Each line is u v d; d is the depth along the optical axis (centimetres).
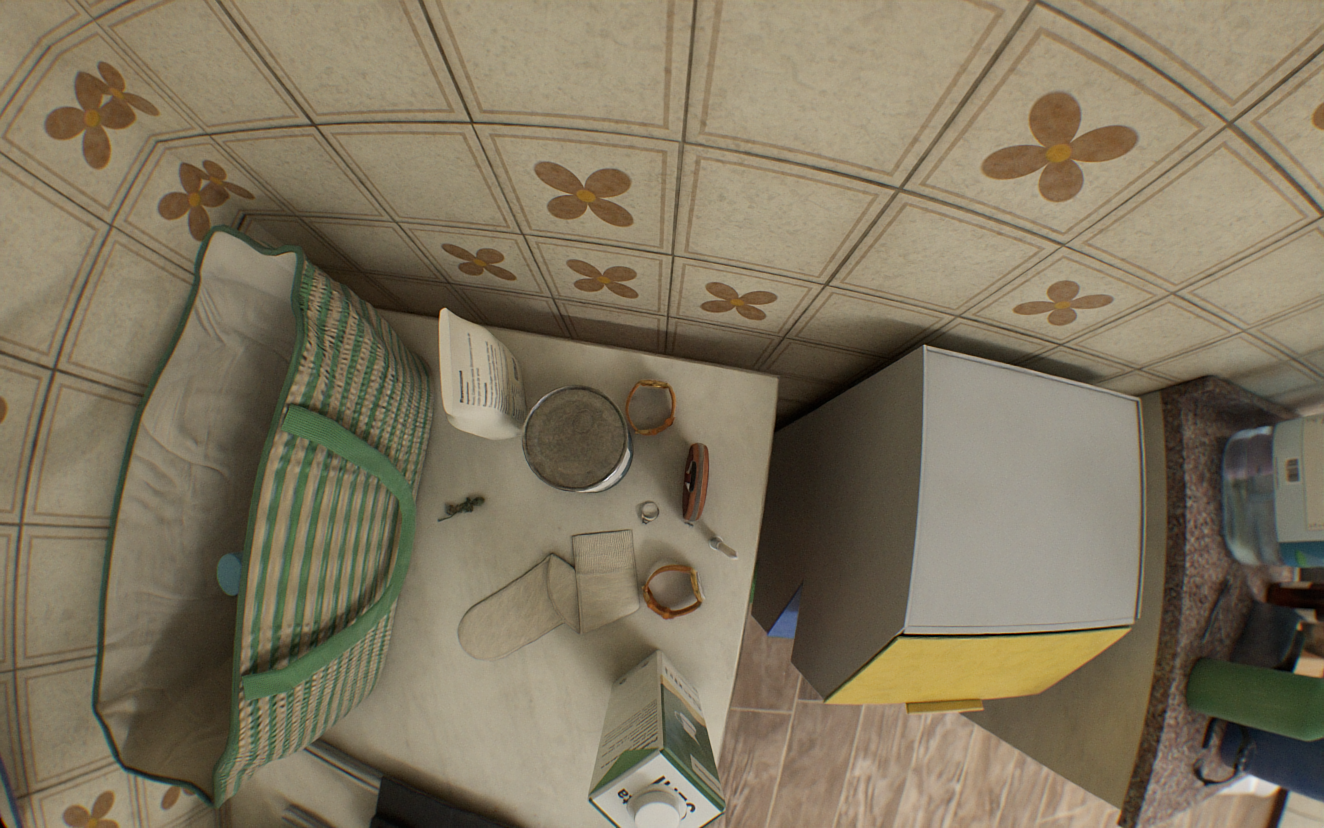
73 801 15.2
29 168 15.7
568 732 43.9
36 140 15.6
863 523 48.2
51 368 21.5
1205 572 35.2
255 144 29.8
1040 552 37.2
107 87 19.7
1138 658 37.9
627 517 50.5
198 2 15.3
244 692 22.7
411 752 41.9
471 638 45.9
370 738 41.8
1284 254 17.3
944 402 40.7
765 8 17.4
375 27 19.6
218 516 37.2
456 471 50.9
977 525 37.8
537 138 28.8
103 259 25.4
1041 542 37.4
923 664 38.8
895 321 46.0
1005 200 25.2
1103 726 38.9
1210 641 32.8
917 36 16.8
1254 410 37.3
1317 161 10.5
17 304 17.4
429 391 50.6
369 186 36.1
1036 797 99.2
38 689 16.2
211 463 35.8
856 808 101.2
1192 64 11.4
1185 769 28.3
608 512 50.5
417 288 60.2
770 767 105.0
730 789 103.1
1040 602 35.9
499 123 27.6
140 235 29.1
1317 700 14.9
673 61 21.4
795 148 26.2
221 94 23.4
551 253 45.2
